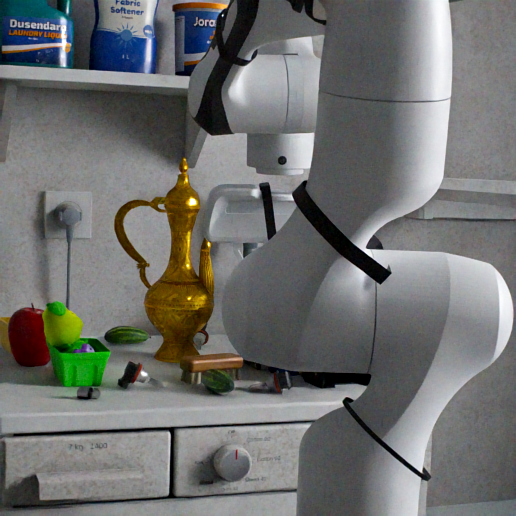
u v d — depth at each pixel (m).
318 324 0.884
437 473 2.184
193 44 1.771
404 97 0.829
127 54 1.742
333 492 0.907
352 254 0.867
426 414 0.906
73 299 1.892
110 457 1.323
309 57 1.284
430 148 0.853
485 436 2.213
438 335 0.887
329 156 0.864
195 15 1.764
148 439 1.337
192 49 1.773
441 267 0.905
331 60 0.848
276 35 1.119
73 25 1.722
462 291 0.893
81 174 1.872
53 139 1.849
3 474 1.281
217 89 1.224
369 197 0.853
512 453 2.241
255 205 1.403
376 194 0.852
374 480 0.900
